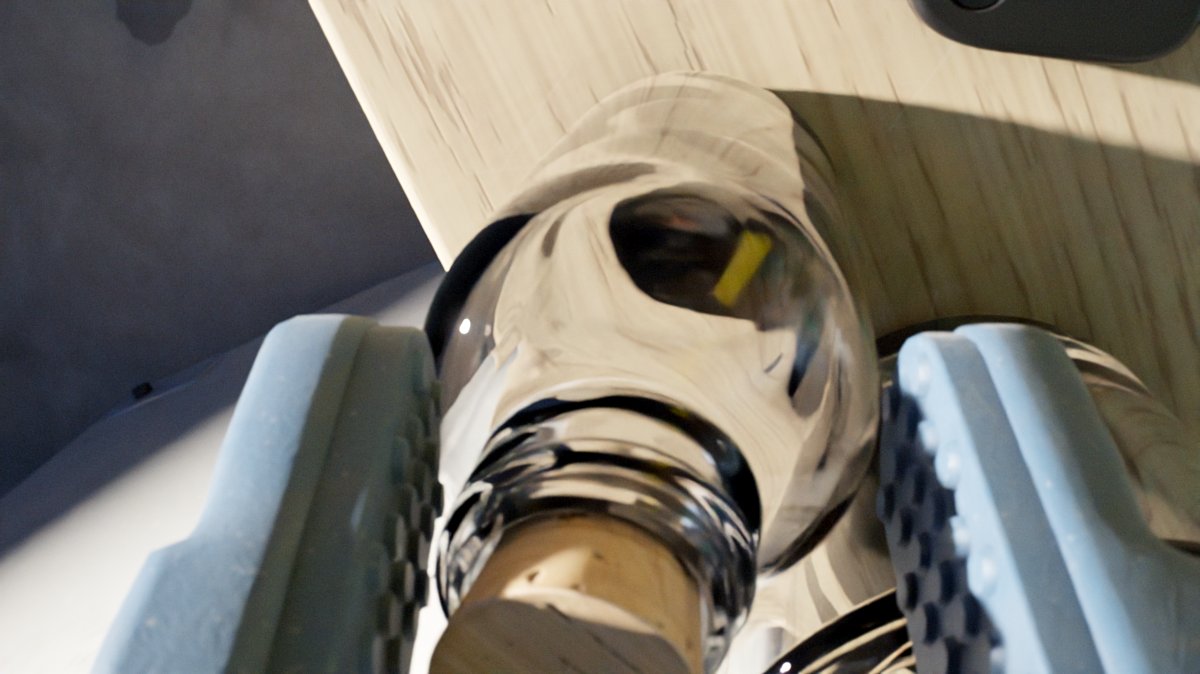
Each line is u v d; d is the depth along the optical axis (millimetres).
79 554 667
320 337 66
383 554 55
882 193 143
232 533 53
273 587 50
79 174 1180
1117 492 56
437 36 145
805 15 136
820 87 139
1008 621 51
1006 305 145
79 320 1256
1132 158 135
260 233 1168
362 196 1130
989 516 55
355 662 51
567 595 51
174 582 50
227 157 1140
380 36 146
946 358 66
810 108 140
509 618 52
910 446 71
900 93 137
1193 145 133
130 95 1131
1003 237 142
